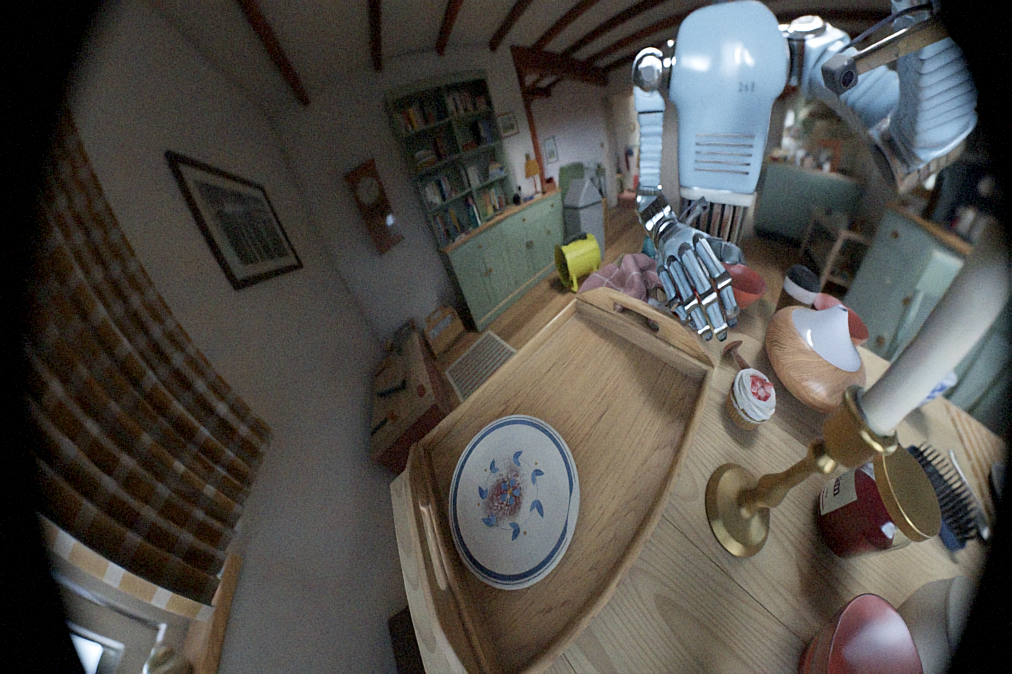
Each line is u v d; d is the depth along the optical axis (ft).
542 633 0.362
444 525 0.641
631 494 0.554
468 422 1.026
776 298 2.769
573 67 5.996
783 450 0.331
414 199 4.897
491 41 3.837
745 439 0.454
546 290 6.884
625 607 0.352
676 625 0.256
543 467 0.724
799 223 2.818
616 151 15.344
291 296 1.828
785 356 0.386
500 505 0.671
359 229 4.154
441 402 3.346
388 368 3.829
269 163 1.585
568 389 0.960
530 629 0.377
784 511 0.234
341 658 0.457
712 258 0.479
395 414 2.720
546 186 6.302
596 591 0.387
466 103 4.181
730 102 0.537
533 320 5.918
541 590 0.452
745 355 0.644
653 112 1.021
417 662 0.730
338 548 1.047
